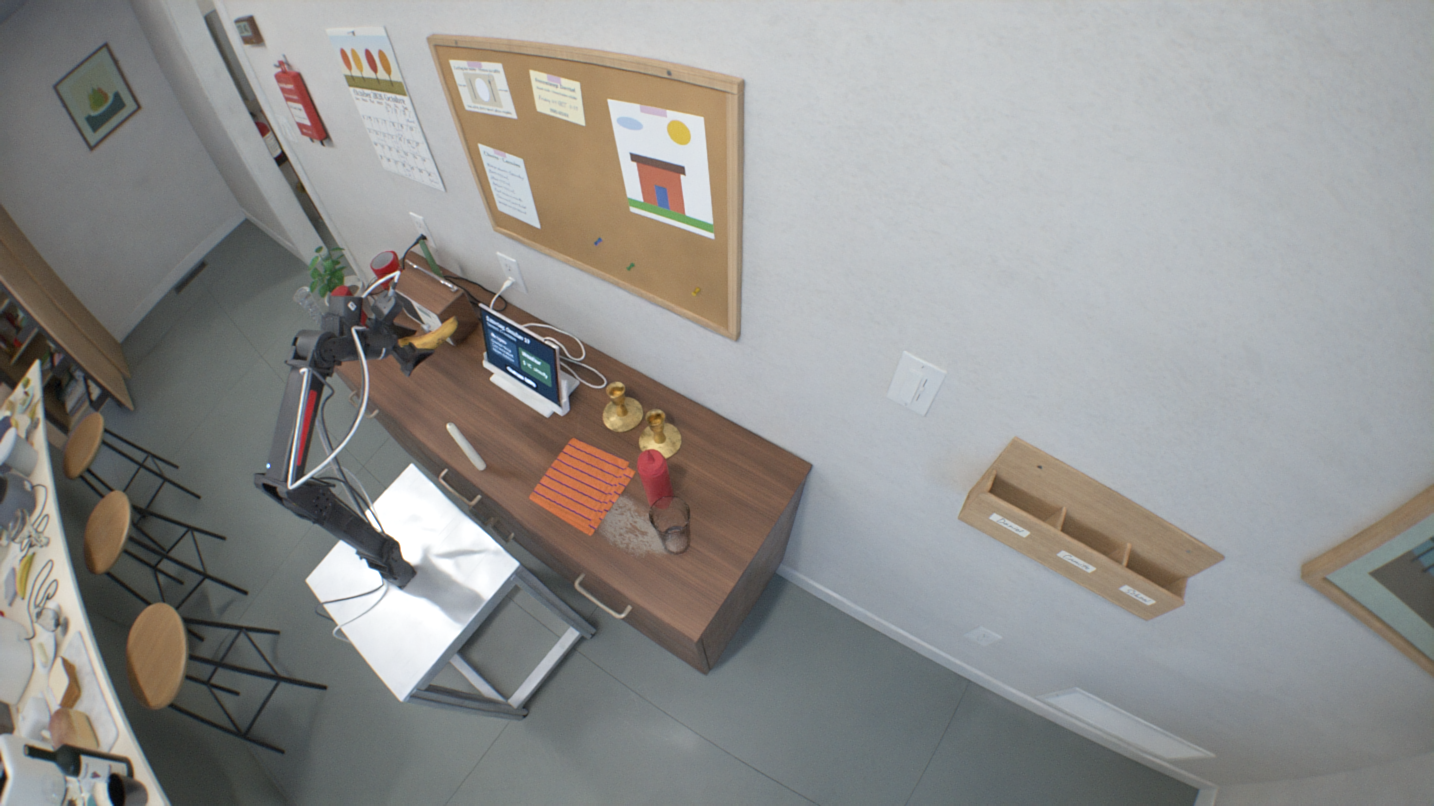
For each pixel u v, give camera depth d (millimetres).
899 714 1582
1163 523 667
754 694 1645
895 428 920
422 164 1140
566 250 1066
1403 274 243
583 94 714
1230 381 466
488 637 1749
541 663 1578
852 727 1571
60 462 1554
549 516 1118
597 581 1132
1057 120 416
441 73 827
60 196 1837
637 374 1304
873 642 1717
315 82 1134
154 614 1108
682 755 1545
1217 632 743
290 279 2817
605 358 1332
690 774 1511
